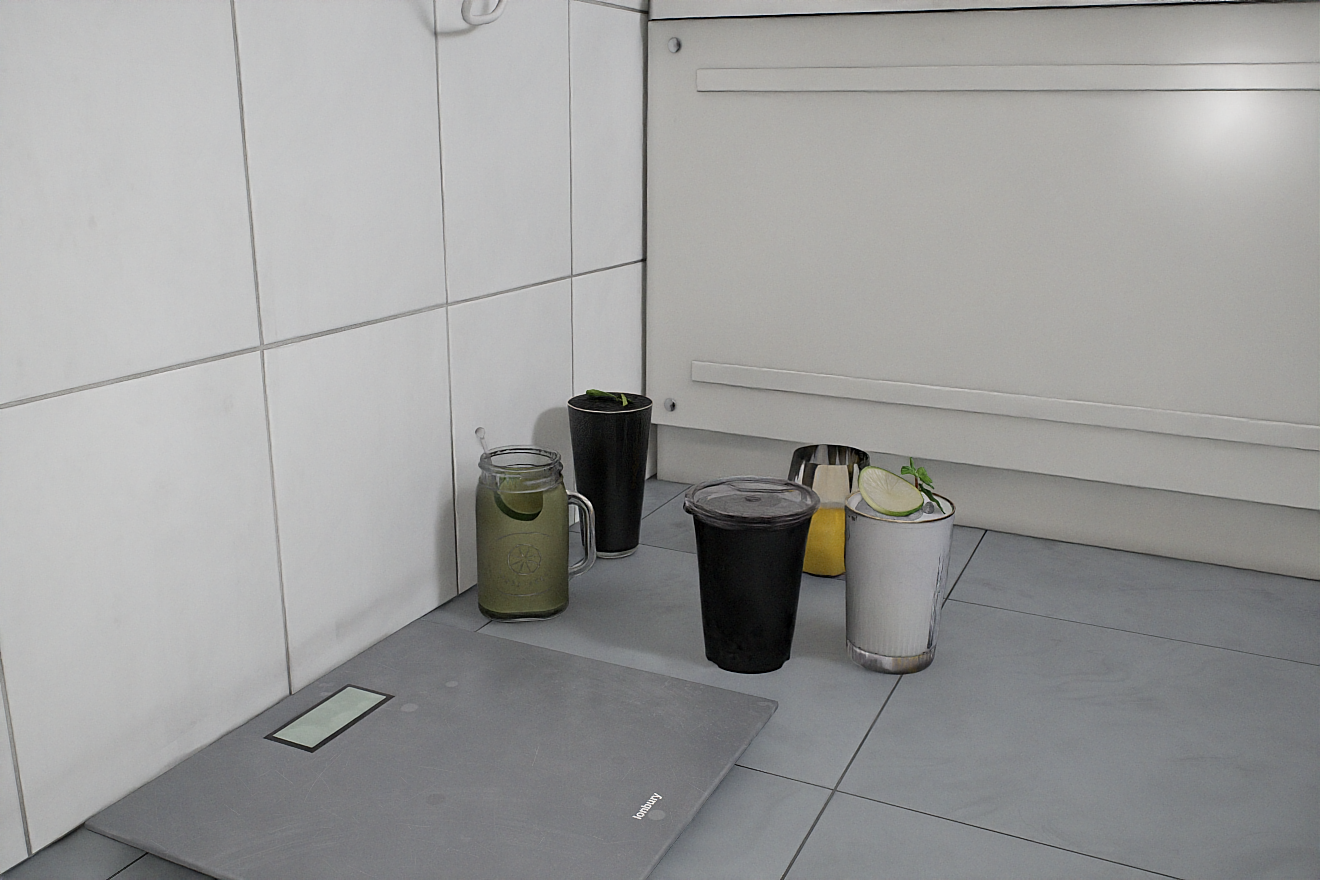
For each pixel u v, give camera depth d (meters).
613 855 0.606
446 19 0.876
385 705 0.758
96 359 0.632
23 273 0.587
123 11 0.622
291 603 0.798
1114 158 1.008
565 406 1.118
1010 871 0.634
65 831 0.651
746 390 1.212
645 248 1.234
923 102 1.066
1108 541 1.118
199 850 0.606
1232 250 0.985
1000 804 0.697
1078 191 1.026
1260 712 0.809
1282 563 1.055
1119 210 1.016
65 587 0.632
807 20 1.094
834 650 0.898
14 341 0.587
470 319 0.954
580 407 1.040
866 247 1.121
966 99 1.049
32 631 0.617
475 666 0.813
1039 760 0.745
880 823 0.676
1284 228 0.964
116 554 0.660
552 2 1.008
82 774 0.657
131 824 0.628
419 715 0.746
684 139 1.175
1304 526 1.040
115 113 0.625
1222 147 0.970
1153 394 1.039
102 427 0.641
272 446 0.764
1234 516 1.063
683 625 0.940
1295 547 1.047
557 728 0.732
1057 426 1.083
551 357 1.082
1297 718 0.802
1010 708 0.811
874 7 1.051
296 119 0.747
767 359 1.193
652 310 1.237
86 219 0.616
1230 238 0.983
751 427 1.219
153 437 0.674
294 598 0.800
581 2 1.053
